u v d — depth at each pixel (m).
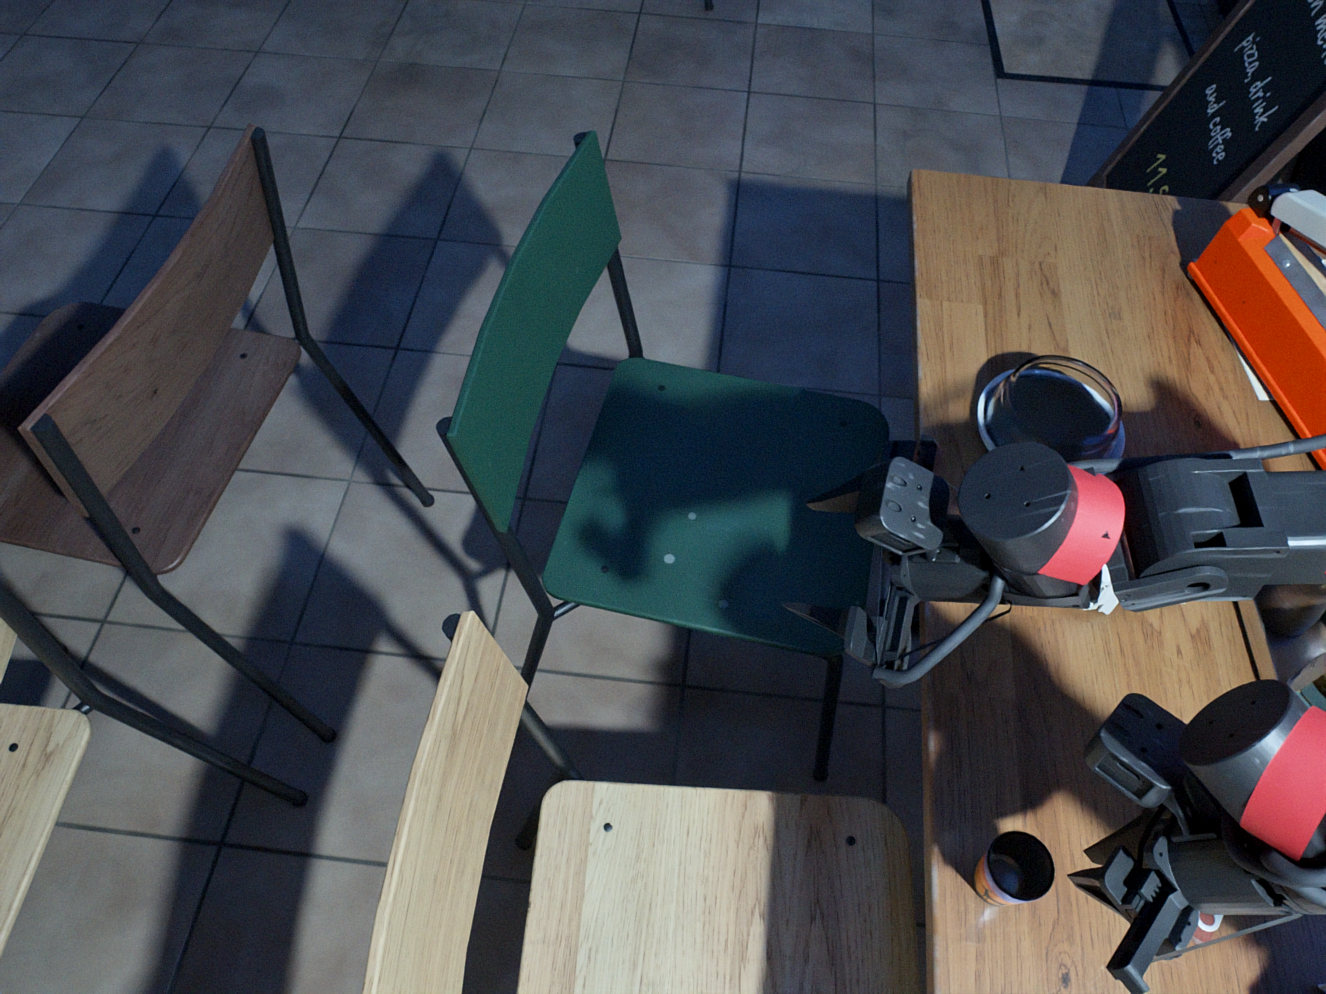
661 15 2.679
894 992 0.925
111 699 1.094
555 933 0.946
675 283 2.088
